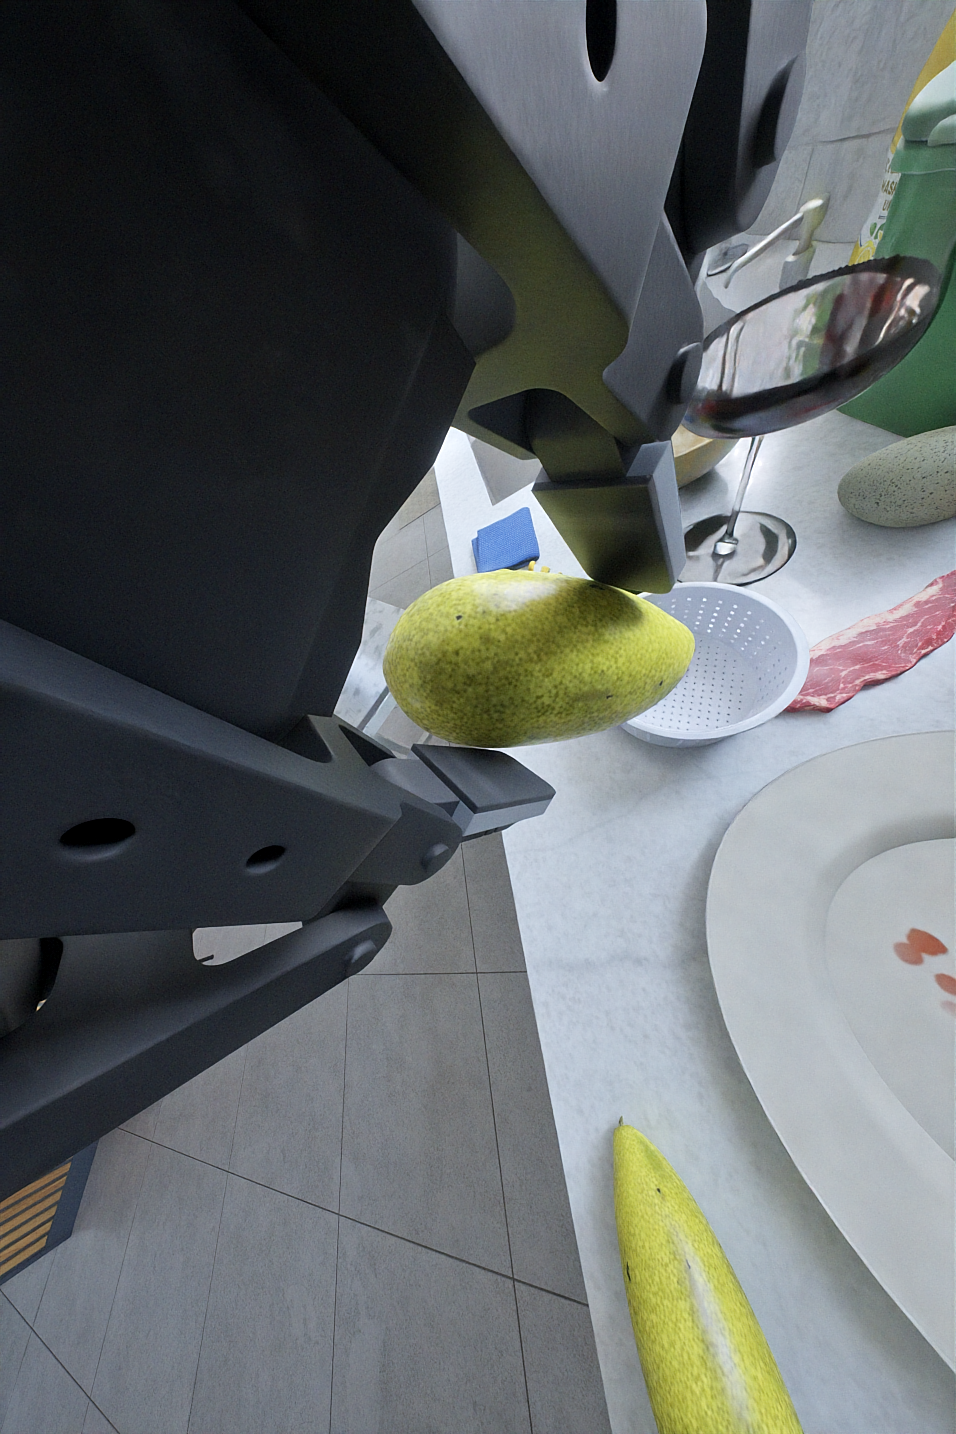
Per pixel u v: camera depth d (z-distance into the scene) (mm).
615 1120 170
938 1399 106
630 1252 127
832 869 163
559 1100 183
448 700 70
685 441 338
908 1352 111
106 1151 1392
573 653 66
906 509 199
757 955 159
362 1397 725
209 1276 986
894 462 197
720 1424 95
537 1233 709
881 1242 113
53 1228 1266
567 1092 183
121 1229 1198
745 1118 150
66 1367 1075
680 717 235
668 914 196
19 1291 1300
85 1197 1341
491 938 1020
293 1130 1054
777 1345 123
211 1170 1129
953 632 179
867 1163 122
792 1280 127
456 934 1076
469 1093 877
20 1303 1273
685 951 185
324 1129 1011
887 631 193
